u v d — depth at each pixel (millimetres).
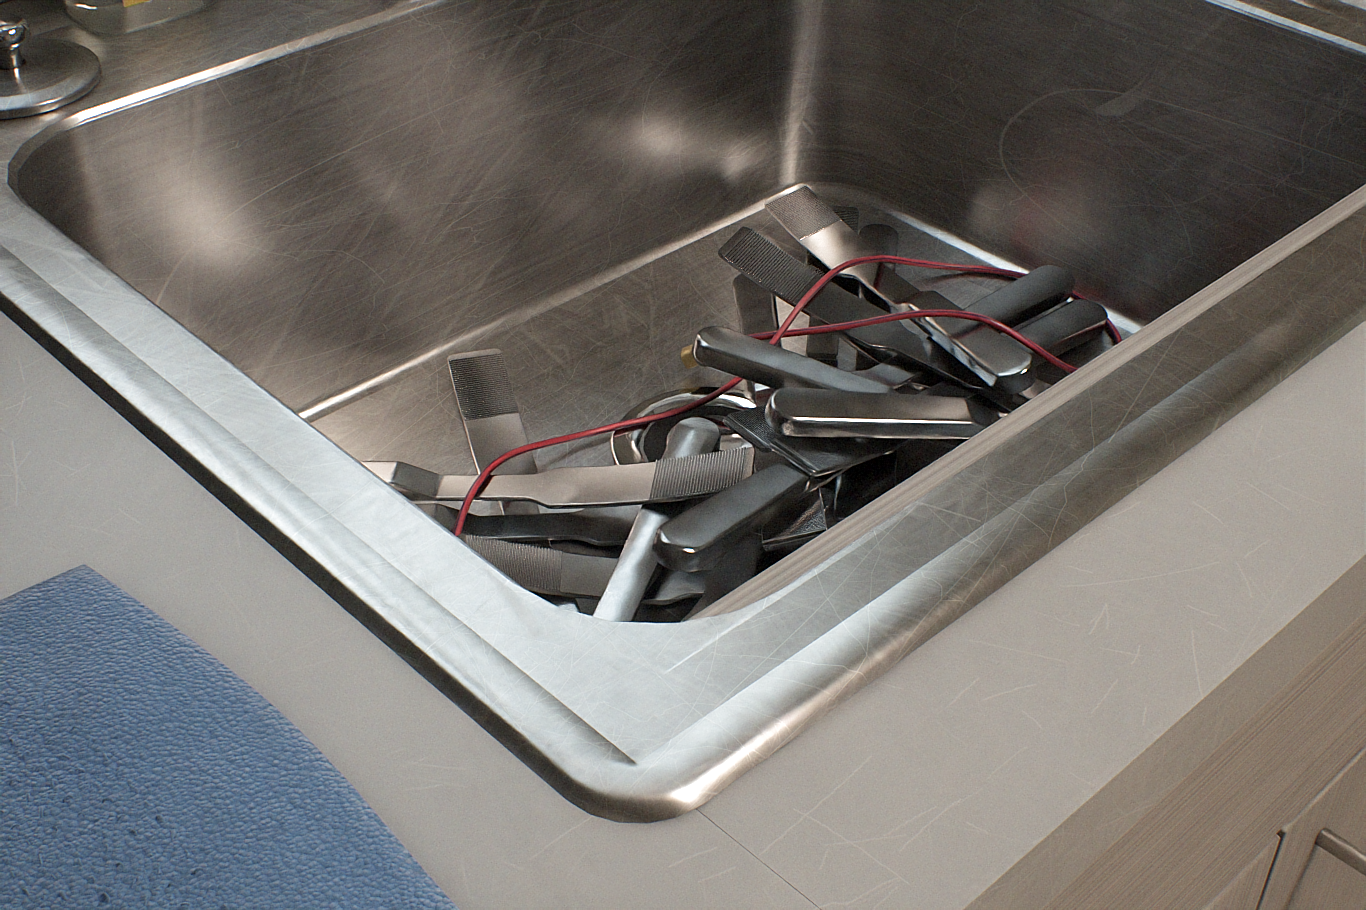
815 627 442
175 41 721
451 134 798
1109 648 441
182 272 726
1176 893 574
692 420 763
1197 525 481
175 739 403
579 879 380
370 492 483
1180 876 567
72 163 670
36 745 402
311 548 461
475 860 384
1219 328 557
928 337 824
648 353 848
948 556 464
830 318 814
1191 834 554
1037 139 878
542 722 412
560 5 813
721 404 815
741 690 424
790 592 453
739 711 416
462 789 400
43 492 485
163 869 375
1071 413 518
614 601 676
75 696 412
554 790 400
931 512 480
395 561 460
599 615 670
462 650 431
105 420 512
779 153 964
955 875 382
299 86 730
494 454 777
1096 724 419
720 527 654
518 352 848
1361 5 779
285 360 782
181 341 542
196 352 537
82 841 381
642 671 429
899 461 782
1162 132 823
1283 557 470
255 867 375
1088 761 410
